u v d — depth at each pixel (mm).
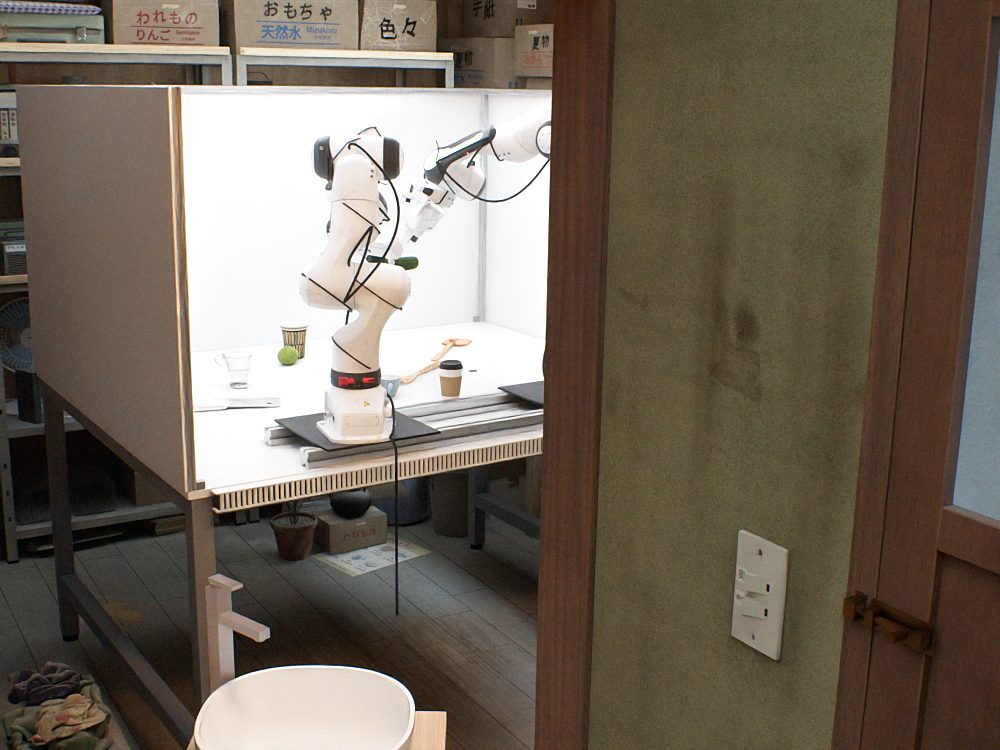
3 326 4426
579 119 1423
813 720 1203
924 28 994
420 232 3568
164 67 4722
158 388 2610
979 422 1007
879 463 1088
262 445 2883
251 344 3966
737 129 1210
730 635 1301
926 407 1035
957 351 1002
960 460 1028
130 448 2861
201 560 2605
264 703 2237
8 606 4001
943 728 1067
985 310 990
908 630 1065
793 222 1157
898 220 1040
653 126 1324
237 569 4357
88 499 4512
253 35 4458
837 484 1143
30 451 4765
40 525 4406
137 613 3971
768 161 1177
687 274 1301
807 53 1117
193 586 2622
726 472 1280
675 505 1361
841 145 1094
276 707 2246
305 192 3963
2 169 4066
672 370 1341
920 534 1055
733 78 1207
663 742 1427
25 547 4513
